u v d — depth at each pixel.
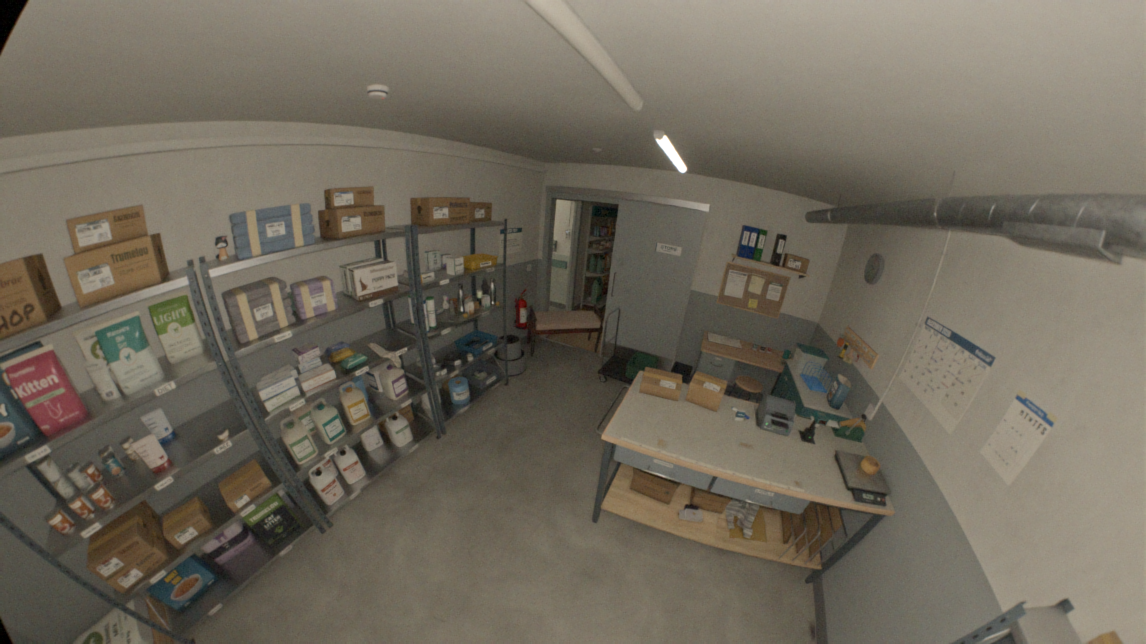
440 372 2.276
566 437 2.629
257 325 0.910
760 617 1.253
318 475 1.340
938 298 1.105
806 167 1.502
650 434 1.531
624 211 3.273
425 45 0.590
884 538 1.018
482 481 2.039
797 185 2.108
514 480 2.106
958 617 0.405
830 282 2.746
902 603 0.688
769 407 1.637
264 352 1.161
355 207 1.288
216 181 0.679
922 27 0.217
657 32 0.553
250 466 0.950
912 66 0.326
